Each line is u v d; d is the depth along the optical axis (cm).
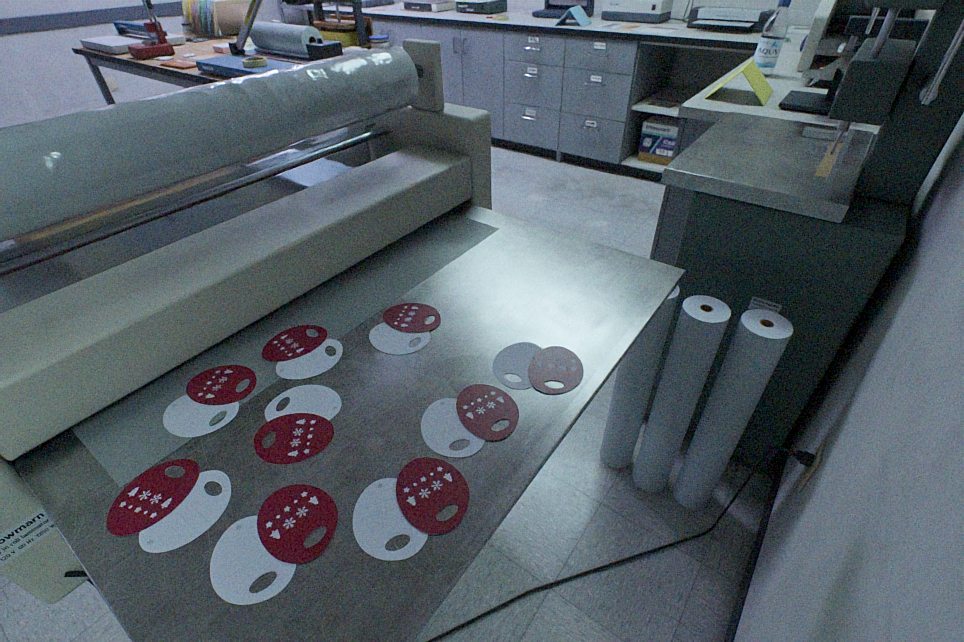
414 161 92.9
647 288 75.6
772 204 106.7
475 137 93.5
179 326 59.6
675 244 193.5
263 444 53.5
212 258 65.6
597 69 315.0
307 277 72.9
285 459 51.8
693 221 124.4
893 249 101.8
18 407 49.2
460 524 45.7
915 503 52.0
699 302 112.6
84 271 82.3
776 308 123.1
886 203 112.5
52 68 400.7
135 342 56.1
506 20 346.7
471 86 379.5
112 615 125.1
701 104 166.4
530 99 354.8
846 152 122.3
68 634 121.9
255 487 49.3
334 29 264.7
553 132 357.5
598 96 323.7
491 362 63.1
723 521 141.8
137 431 55.3
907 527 51.4
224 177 114.5
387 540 44.5
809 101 158.8
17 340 52.6
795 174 111.9
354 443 53.3
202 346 63.1
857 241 105.0
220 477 50.2
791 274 116.7
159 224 95.9
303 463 51.4
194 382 61.0
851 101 99.6
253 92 64.9
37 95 399.3
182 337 60.5
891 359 84.4
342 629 38.9
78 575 59.8
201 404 58.2
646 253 262.0
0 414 48.1
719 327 107.9
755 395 113.3
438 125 95.5
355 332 68.5
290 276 70.3
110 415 57.2
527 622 121.9
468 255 84.6
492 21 344.0
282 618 39.6
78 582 61.0
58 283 79.7
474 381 60.4
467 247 86.8
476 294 75.2
